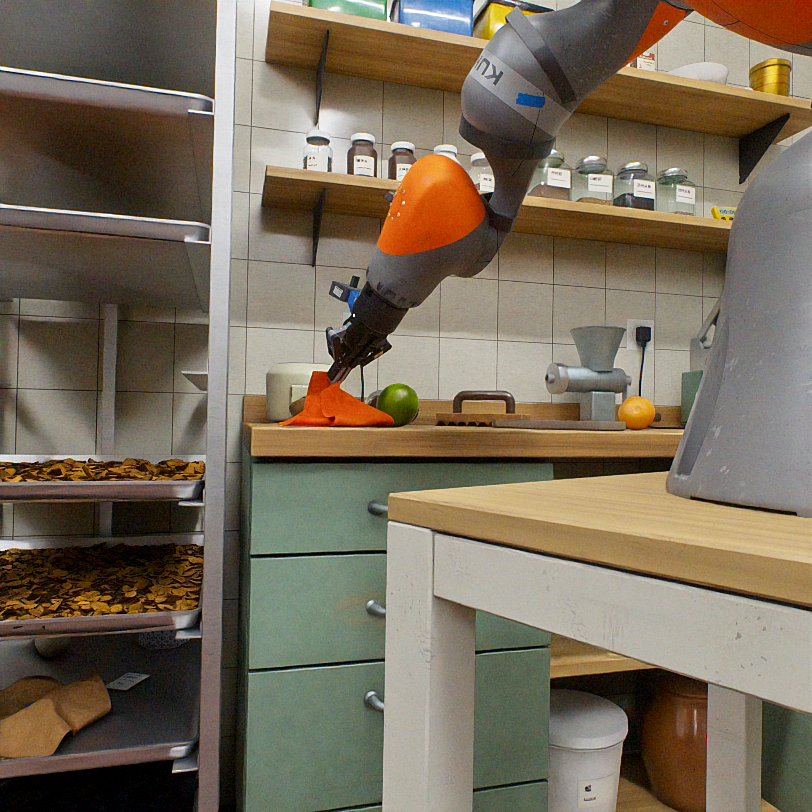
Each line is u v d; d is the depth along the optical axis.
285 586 0.896
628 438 1.016
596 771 1.120
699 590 0.241
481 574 0.323
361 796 0.921
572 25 0.747
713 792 0.637
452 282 1.596
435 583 0.347
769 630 0.222
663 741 1.231
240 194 1.463
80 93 0.827
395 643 0.368
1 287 1.182
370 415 0.997
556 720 1.174
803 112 1.662
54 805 0.990
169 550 1.285
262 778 0.885
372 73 1.516
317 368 1.280
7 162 1.031
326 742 0.909
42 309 1.353
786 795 1.232
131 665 1.168
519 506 0.329
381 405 1.080
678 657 0.246
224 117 0.854
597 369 1.516
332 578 0.914
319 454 0.886
